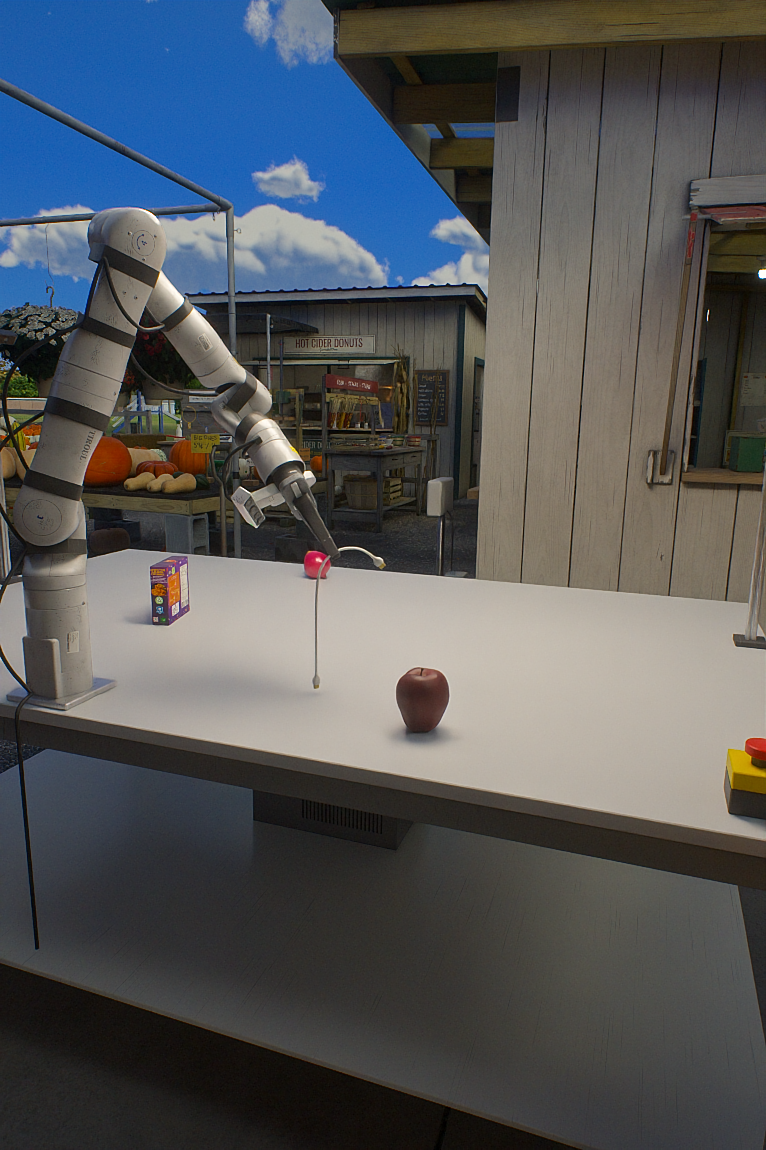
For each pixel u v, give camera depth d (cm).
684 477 272.2
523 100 269.2
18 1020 152.4
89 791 198.5
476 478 1384.2
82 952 139.4
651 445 278.2
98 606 177.1
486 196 446.8
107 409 112.0
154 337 443.2
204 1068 142.0
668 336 269.5
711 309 650.3
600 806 89.4
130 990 130.5
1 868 164.5
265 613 173.5
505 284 283.1
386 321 1113.0
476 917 151.2
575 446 286.5
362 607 180.5
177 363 453.0
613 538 288.8
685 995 131.6
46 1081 138.6
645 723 114.2
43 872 163.4
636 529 285.5
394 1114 133.3
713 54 249.2
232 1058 144.3
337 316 1133.3
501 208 278.4
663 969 137.7
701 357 659.8
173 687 125.7
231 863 167.8
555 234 274.5
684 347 268.6
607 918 151.6
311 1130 130.0
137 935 144.2
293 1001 128.7
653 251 265.8
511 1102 110.4
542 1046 120.3
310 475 131.0
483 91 318.1
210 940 143.2
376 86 310.2
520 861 170.6
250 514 123.5
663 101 256.1
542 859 171.5
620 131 261.8
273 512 858.8
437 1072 115.2
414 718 107.3
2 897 154.7
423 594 194.9
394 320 1108.2
